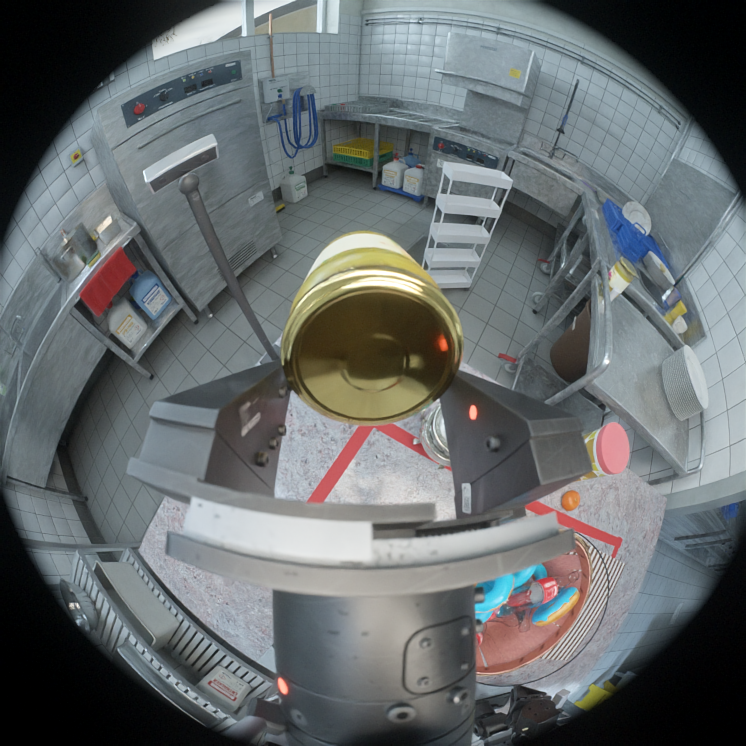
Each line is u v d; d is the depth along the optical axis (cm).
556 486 6.6
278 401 11.7
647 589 67.1
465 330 161.0
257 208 131.8
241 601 34.0
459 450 11.5
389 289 9.8
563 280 144.4
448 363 12.2
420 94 163.8
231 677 38.9
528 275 192.2
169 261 98.4
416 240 198.6
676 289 68.1
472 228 138.6
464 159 159.1
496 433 8.4
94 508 81.9
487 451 8.9
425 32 85.6
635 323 64.8
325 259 13.3
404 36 96.6
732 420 23.6
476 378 12.2
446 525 6.9
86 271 62.6
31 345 45.9
